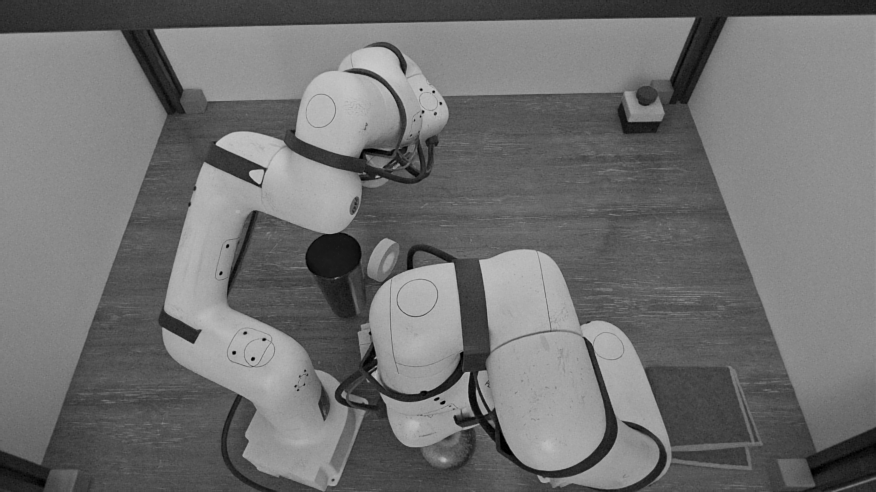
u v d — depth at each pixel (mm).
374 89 564
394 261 954
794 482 729
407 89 654
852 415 712
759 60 907
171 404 838
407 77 734
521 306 415
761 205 911
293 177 546
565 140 1125
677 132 1132
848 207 714
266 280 955
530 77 1163
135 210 1044
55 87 837
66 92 862
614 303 920
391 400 529
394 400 524
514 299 418
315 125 529
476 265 435
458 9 140
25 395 764
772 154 878
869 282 681
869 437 632
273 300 933
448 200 1045
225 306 632
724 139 1026
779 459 746
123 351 887
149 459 794
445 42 1089
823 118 758
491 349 419
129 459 794
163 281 957
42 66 809
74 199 877
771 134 879
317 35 1072
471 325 416
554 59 1125
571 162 1092
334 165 535
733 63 988
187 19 141
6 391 731
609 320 903
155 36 1062
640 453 437
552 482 755
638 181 1062
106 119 966
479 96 1200
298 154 541
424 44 1092
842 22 717
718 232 994
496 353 413
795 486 727
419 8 140
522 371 392
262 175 557
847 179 715
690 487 761
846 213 718
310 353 880
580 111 1170
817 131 771
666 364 860
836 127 733
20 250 761
